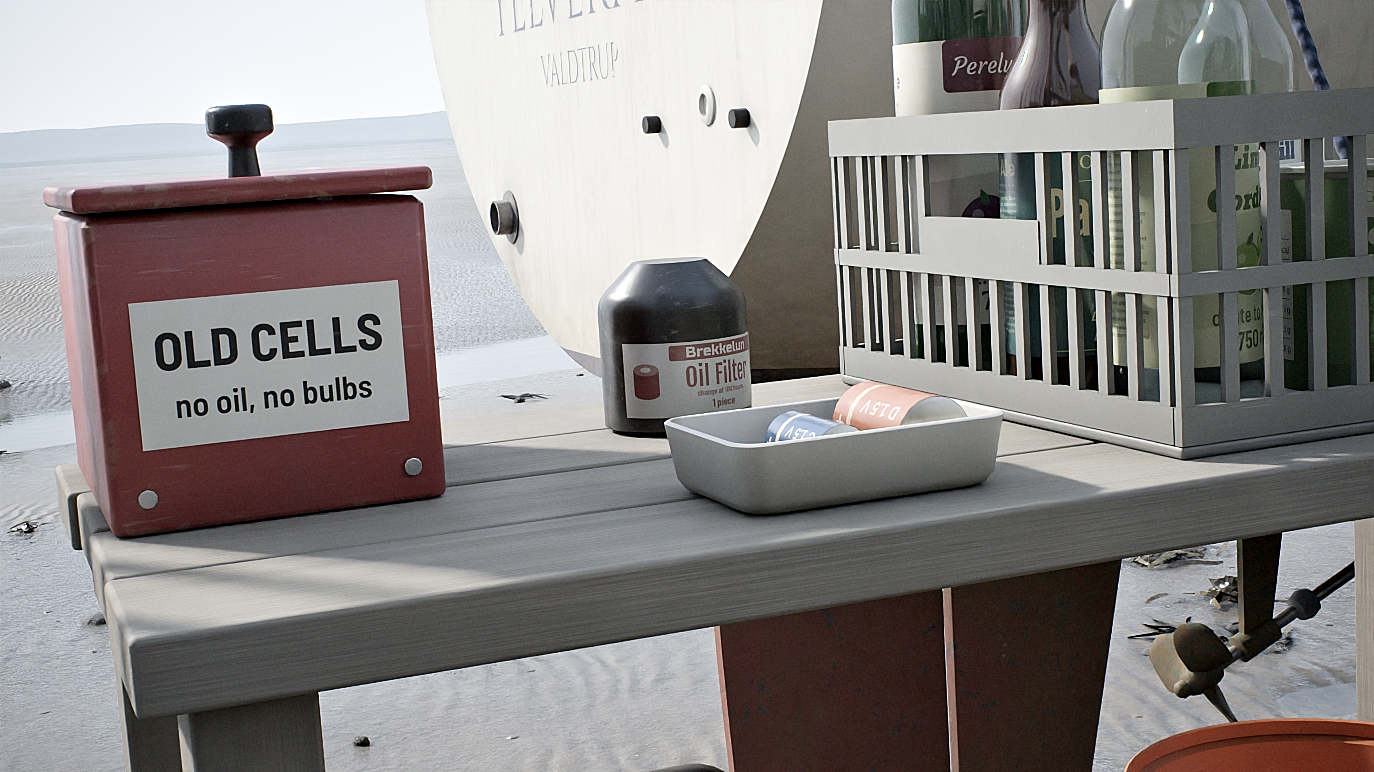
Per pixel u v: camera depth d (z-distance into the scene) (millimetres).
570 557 678
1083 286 841
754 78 2245
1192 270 820
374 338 791
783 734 3057
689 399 926
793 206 2260
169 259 758
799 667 3051
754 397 1053
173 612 633
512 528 735
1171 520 744
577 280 2956
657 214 2596
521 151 3162
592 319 2907
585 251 2904
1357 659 1273
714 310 927
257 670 616
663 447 902
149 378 759
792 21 2131
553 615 652
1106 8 2091
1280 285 796
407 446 802
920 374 992
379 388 794
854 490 734
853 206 2262
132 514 762
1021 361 898
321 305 782
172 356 762
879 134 1006
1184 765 1131
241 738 635
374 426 796
